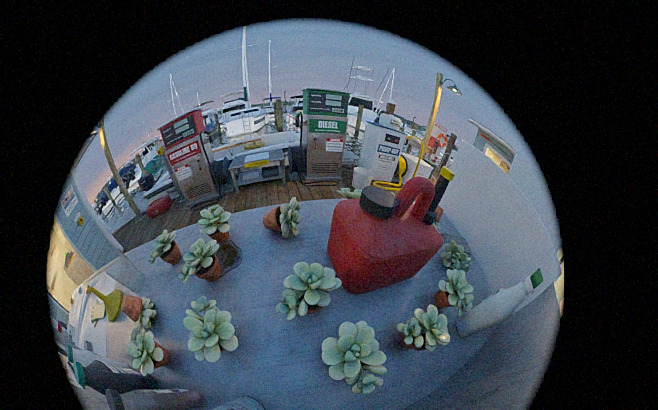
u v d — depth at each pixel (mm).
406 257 222
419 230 226
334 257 324
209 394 210
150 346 180
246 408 161
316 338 274
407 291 320
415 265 267
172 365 226
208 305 226
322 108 1226
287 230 377
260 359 253
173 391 153
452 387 166
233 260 354
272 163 2449
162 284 318
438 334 185
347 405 213
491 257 335
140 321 237
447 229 447
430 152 2170
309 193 1966
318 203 461
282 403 215
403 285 328
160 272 336
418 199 218
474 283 331
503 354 108
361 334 199
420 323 224
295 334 278
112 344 205
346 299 312
